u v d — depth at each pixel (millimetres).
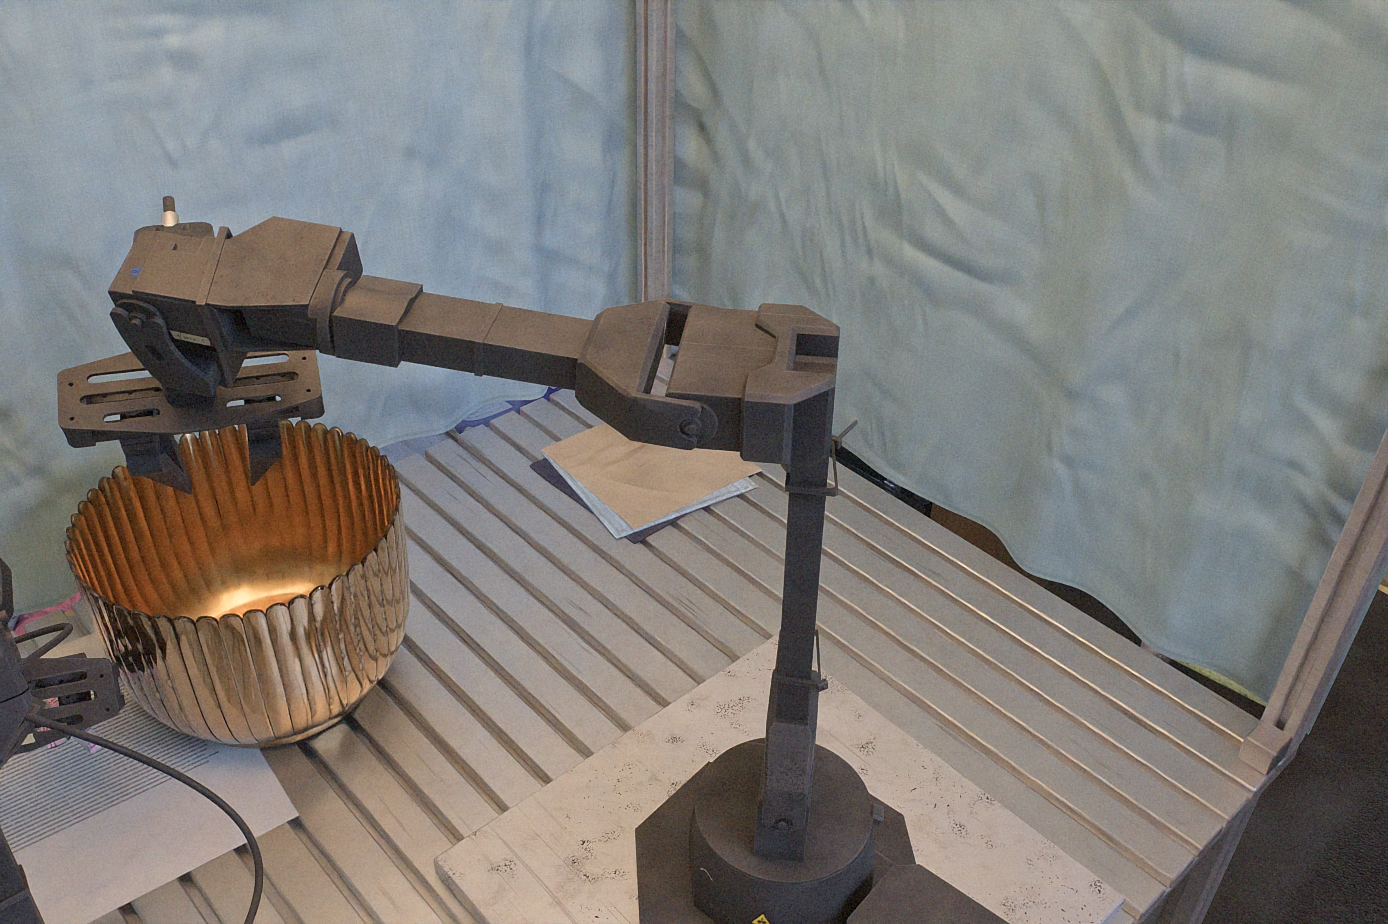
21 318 1026
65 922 882
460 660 1099
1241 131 907
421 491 1295
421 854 936
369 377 1297
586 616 1148
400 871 924
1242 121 904
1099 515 1142
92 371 753
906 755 1002
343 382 1276
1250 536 1025
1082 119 1007
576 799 959
